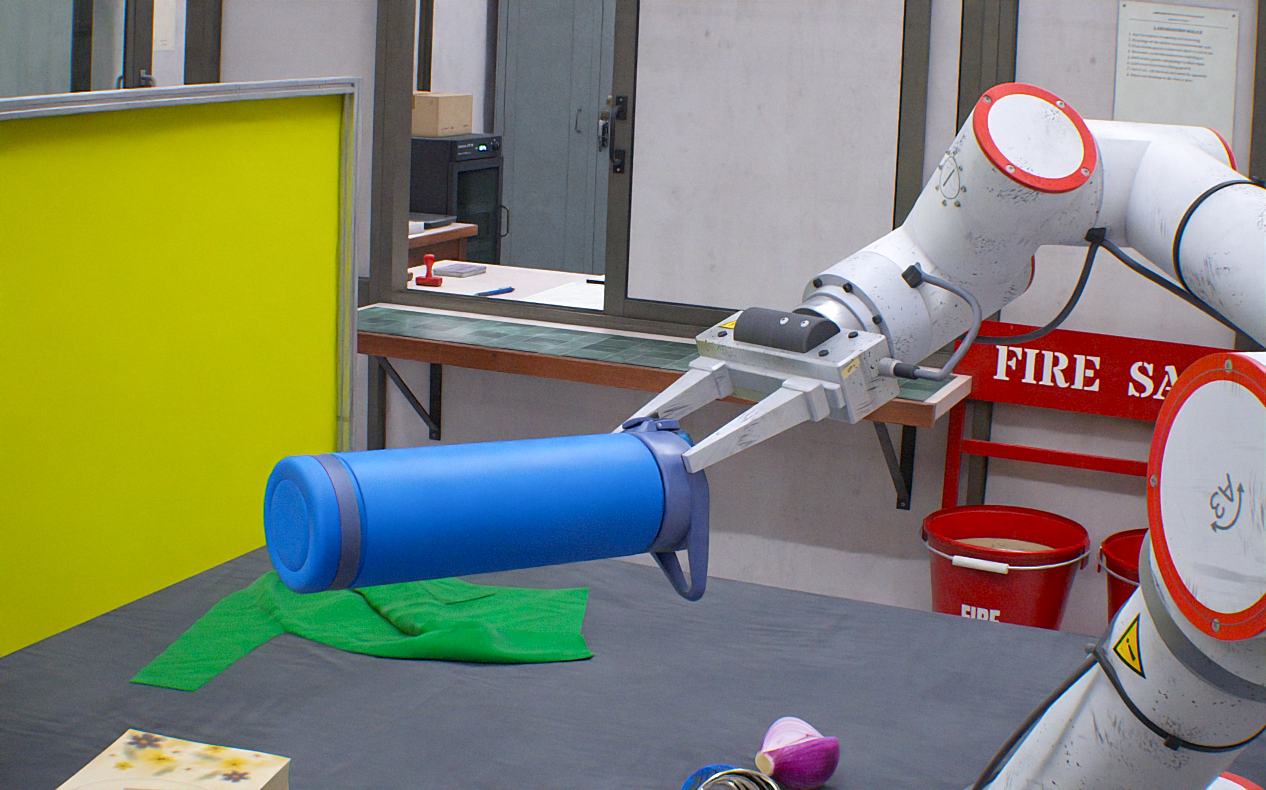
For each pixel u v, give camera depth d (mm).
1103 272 2974
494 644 1861
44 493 1818
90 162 1824
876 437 3193
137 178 1902
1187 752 772
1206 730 757
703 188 3233
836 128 3112
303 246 2225
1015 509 3043
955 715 1756
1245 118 2827
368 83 3490
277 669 1804
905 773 1612
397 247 3518
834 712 1759
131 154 1886
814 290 1099
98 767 981
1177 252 984
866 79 3074
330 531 862
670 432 1017
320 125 2223
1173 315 2937
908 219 1105
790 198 3169
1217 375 684
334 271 2299
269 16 3558
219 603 1988
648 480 977
